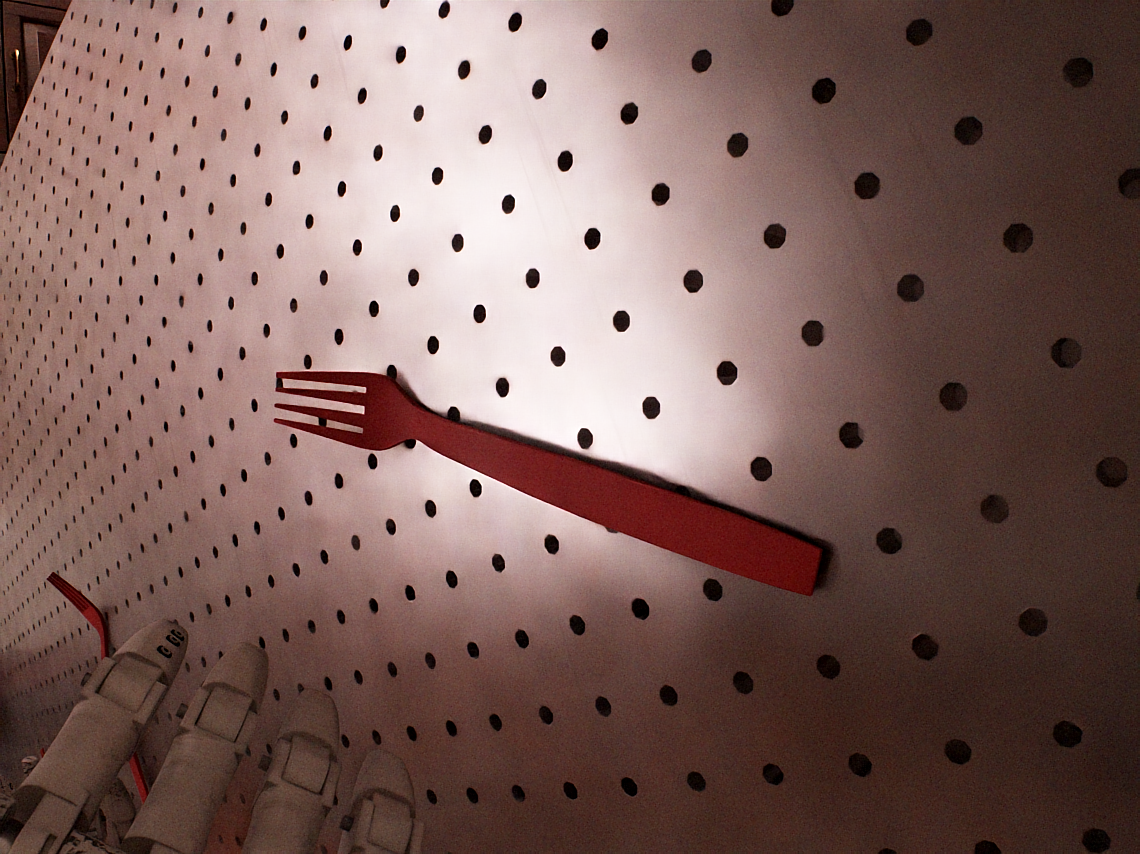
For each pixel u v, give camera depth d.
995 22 0.157
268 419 0.358
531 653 0.261
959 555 0.173
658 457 0.224
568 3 0.231
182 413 0.421
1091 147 0.148
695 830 0.224
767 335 0.200
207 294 0.390
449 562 0.284
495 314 0.260
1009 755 0.167
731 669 0.213
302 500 0.344
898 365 0.179
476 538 0.274
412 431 0.287
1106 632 0.153
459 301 0.270
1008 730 0.167
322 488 0.333
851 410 0.187
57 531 0.596
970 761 0.173
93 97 0.491
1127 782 0.150
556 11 0.234
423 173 0.278
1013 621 0.166
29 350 0.615
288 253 0.338
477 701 0.281
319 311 0.325
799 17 0.186
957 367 0.170
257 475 0.369
